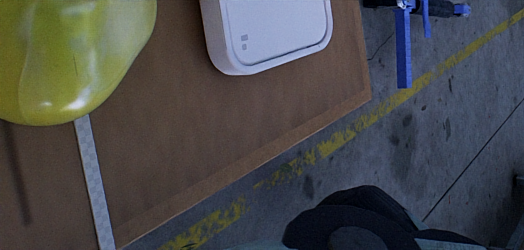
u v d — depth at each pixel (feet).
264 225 4.742
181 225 4.006
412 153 7.193
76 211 0.727
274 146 1.068
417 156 7.311
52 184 0.702
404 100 7.095
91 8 0.549
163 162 0.848
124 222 0.785
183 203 0.876
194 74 0.912
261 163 1.034
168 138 0.859
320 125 1.199
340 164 5.777
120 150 0.788
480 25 9.777
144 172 0.819
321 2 1.155
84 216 0.735
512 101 11.094
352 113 6.039
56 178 0.707
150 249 3.772
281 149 1.085
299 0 1.092
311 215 0.285
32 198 0.680
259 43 0.984
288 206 5.026
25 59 0.508
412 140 7.219
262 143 1.039
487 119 9.750
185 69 0.897
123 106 0.797
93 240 0.744
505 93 10.738
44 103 0.526
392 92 6.845
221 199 4.349
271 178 4.858
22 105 0.522
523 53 12.026
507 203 10.380
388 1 6.181
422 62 7.640
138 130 0.815
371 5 6.184
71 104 0.541
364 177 6.158
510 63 11.156
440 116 8.032
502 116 10.482
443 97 8.172
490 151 9.769
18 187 0.667
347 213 0.296
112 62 0.589
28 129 0.682
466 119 8.896
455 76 8.624
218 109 0.951
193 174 0.896
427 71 7.758
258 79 1.042
